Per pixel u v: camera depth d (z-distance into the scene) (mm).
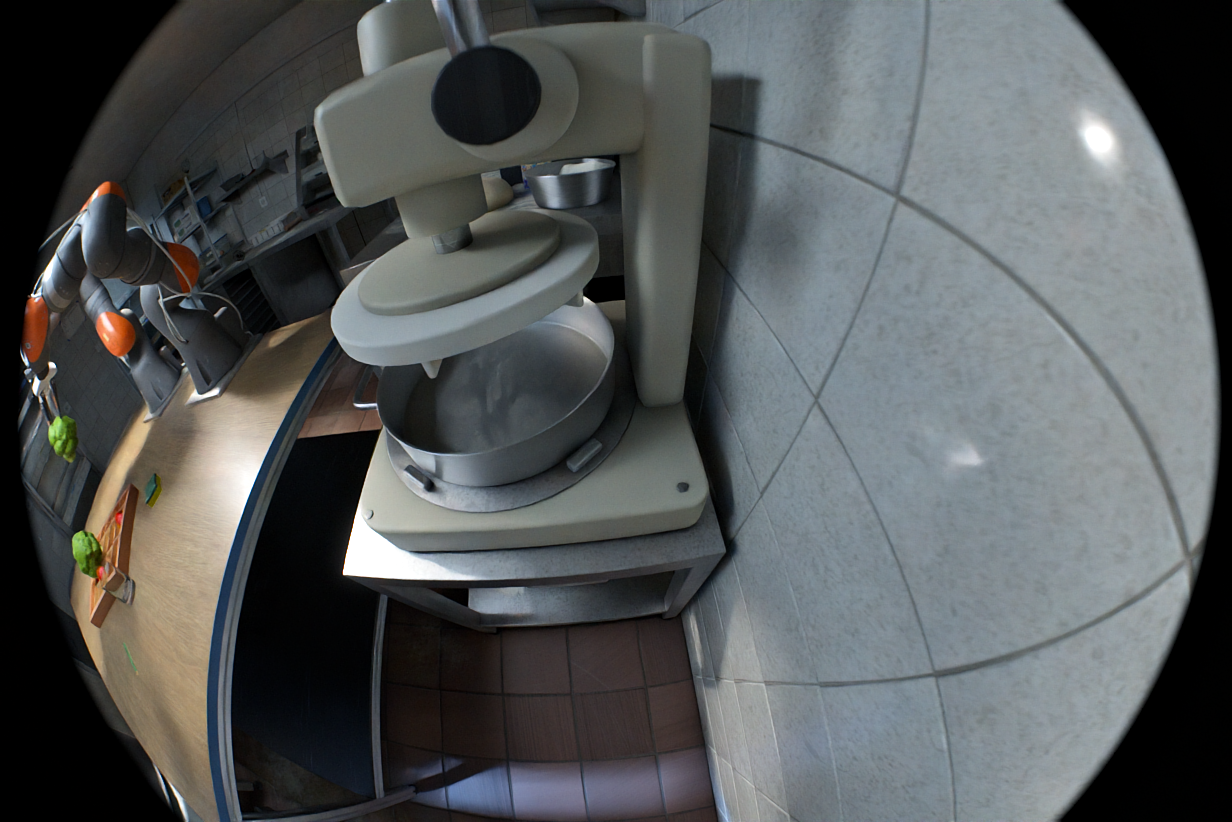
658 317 360
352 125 169
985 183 68
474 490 396
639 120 216
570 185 609
